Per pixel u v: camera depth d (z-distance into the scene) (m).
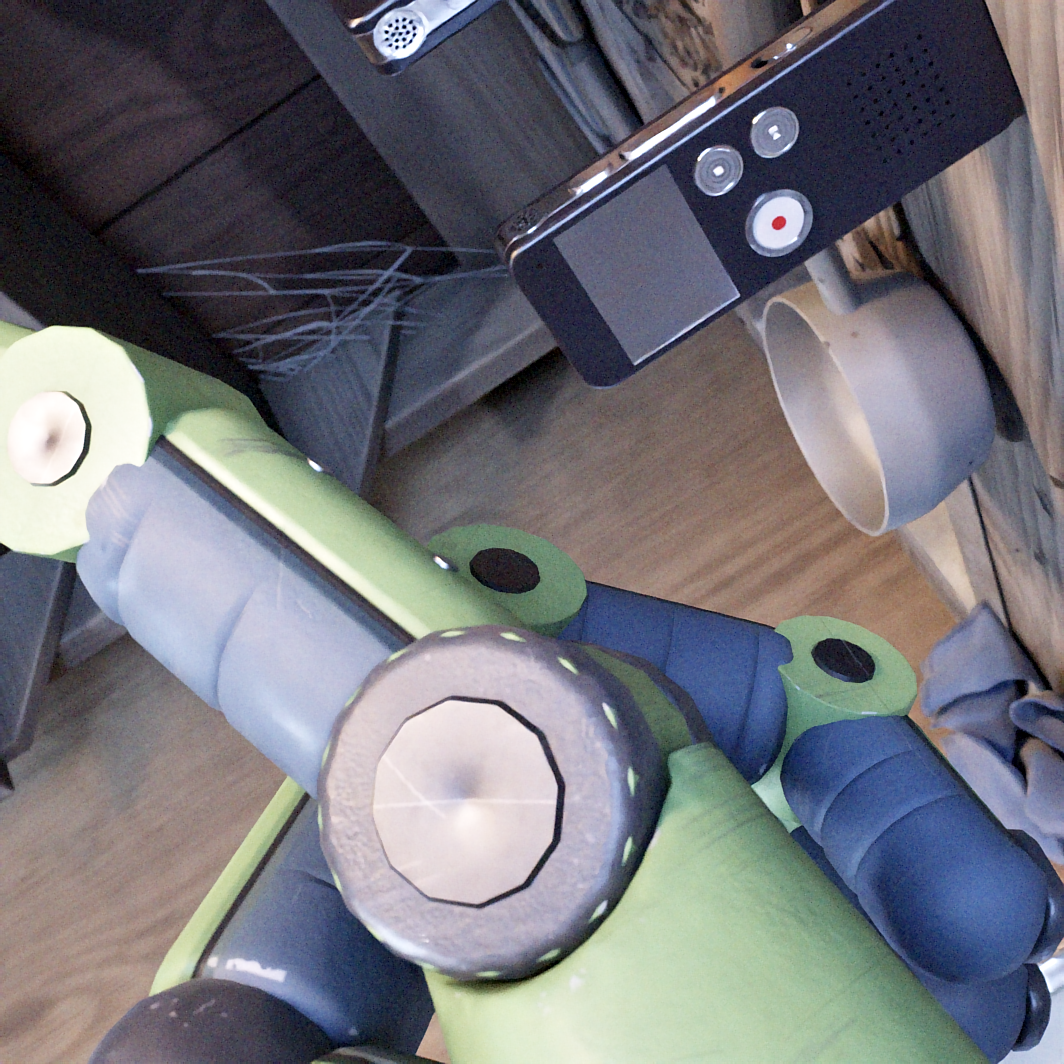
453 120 1.009
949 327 0.432
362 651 0.095
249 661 0.098
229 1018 0.092
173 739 1.243
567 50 0.827
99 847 1.228
